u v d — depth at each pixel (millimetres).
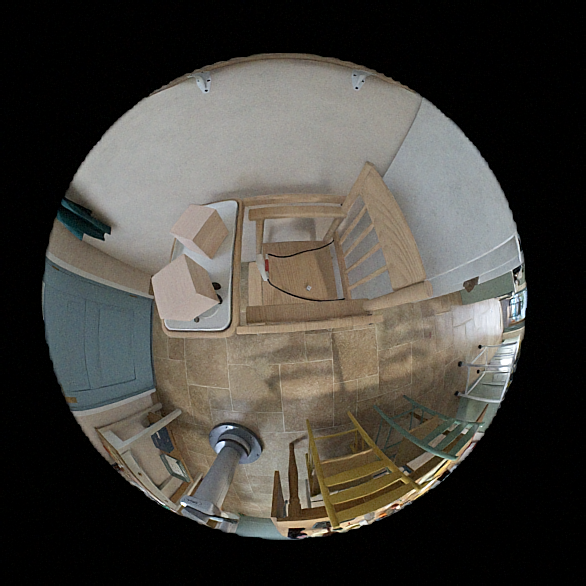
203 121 186
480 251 123
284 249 592
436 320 1052
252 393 962
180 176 346
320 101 162
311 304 355
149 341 1017
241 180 431
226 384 975
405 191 306
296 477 490
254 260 1100
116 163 151
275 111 199
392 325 1058
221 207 406
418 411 850
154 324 1073
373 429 854
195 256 368
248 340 1051
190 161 304
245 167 379
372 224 298
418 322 1056
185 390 950
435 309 1077
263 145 307
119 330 702
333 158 352
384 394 929
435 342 1005
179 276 231
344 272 474
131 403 606
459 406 744
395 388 934
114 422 346
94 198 195
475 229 122
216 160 330
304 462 798
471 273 325
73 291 295
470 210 119
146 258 811
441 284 741
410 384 931
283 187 484
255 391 965
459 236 173
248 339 1053
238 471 758
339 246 495
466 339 976
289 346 1041
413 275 196
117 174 195
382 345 1025
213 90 96
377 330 1053
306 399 949
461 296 1094
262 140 289
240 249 370
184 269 234
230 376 990
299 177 439
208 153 297
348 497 187
